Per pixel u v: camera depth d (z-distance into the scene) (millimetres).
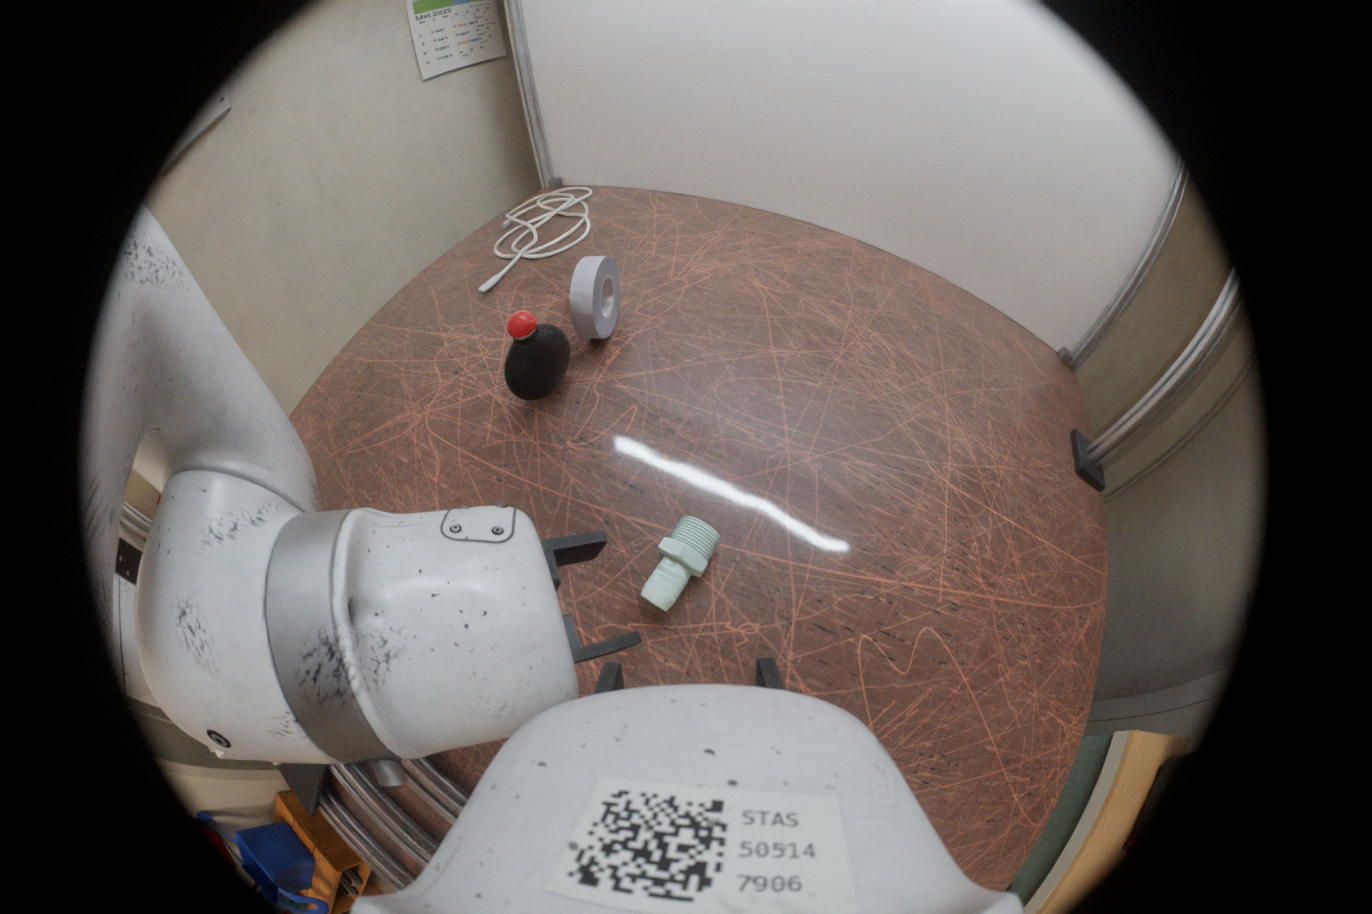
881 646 187
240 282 215
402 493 245
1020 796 105
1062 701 136
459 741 67
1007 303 332
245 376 52
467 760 157
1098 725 285
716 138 364
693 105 327
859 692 175
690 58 260
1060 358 311
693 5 179
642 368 291
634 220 424
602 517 233
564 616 101
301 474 79
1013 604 186
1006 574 197
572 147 447
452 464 255
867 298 337
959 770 136
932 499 230
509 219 444
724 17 189
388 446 267
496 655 75
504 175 589
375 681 53
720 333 308
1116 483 632
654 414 269
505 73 389
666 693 51
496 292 359
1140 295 293
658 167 440
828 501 233
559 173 505
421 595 72
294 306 339
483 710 70
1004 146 171
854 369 288
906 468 243
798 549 219
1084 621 163
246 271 216
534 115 385
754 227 409
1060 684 144
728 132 349
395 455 262
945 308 339
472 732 68
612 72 303
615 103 354
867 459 247
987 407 269
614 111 367
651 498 239
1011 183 203
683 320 317
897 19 106
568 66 301
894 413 266
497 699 72
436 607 72
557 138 436
